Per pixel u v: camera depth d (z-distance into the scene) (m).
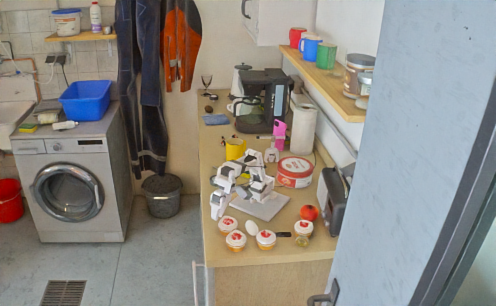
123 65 2.259
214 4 2.331
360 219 0.712
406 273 0.521
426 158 0.479
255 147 1.851
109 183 2.192
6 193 2.641
